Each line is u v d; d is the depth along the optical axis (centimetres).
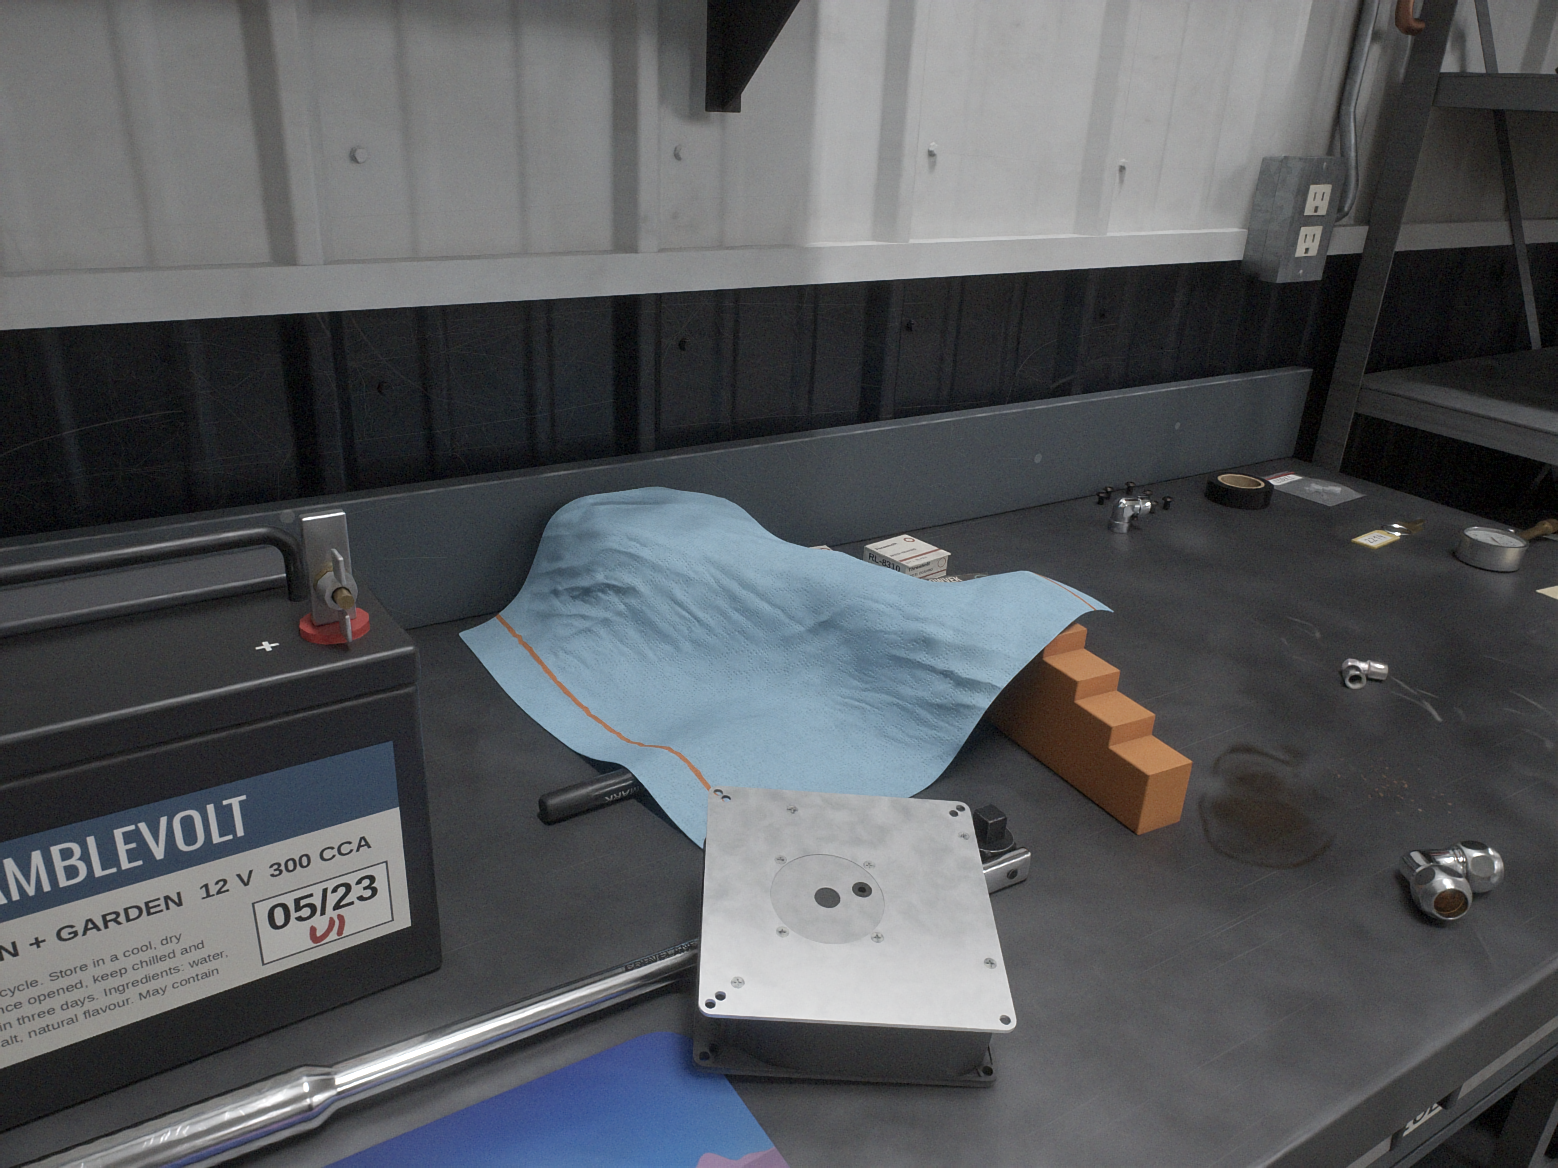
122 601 44.5
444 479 78.7
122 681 40.0
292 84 65.8
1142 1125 43.7
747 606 70.9
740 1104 43.5
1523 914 56.3
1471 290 141.1
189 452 71.5
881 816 51.8
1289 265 112.1
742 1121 42.8
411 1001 47.9
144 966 41.9
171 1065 44.0
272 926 44.2
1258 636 84.6
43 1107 41.7
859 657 68.1
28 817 37.8
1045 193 101.0
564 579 76.5
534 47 73.6
